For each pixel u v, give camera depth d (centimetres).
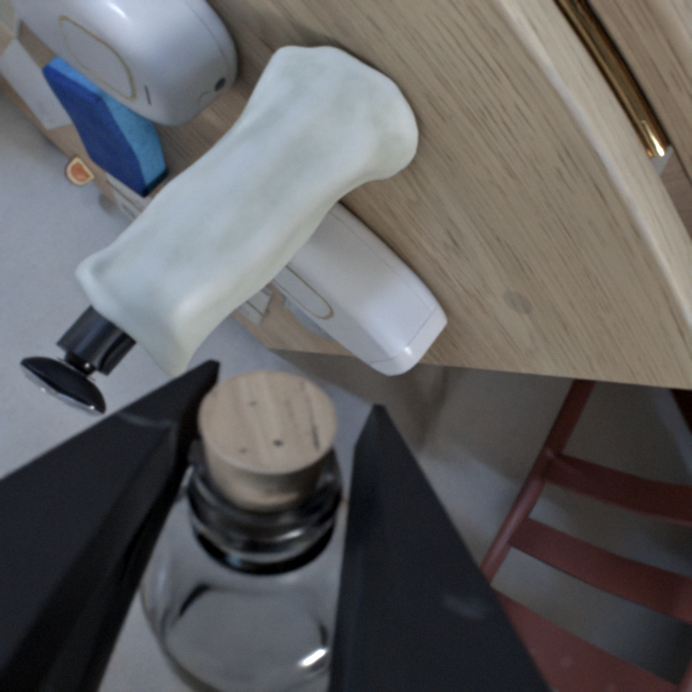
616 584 51.9
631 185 13.4
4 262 50.9
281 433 5.5
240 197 14.3
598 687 45.3
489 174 16.5
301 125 14.8
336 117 15.2
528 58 11.9
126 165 31.4
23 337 52.3
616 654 109.6
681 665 130.1
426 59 14.0
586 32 12.2
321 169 15.2
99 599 5.2
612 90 13.2
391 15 13.4
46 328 53.5
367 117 15.5
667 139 13.7
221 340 63.1
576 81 12.2
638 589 49.1
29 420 53.0
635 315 17.1
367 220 24.0
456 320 26.4
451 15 12.2
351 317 24.3
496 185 16.7
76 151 47.5
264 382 6.0
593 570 55.4
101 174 48.4
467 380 81.1
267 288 43.1
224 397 5.7
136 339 13.4
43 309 53.2
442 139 16.5
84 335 30.1
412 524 5.3
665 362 17.8
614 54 12.6
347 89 15.2
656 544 113.0
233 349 63.8
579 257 16.8
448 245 21.5
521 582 90.3
